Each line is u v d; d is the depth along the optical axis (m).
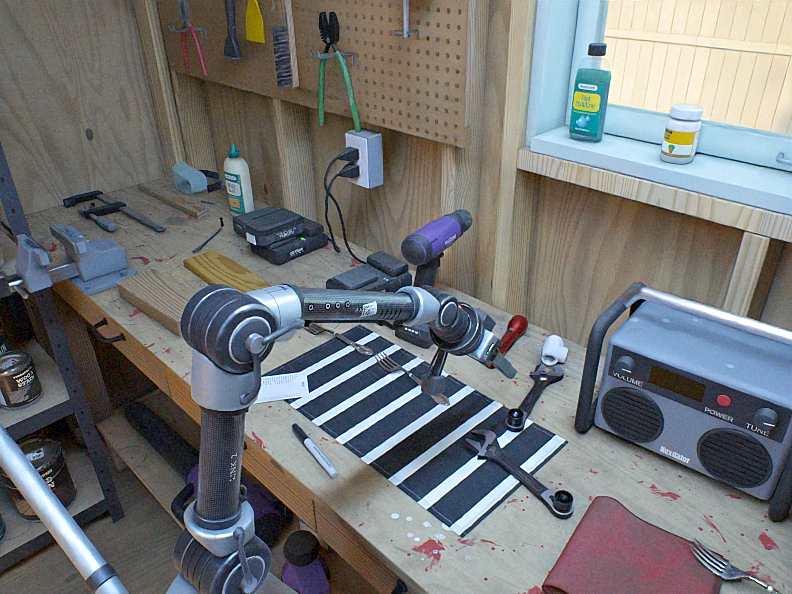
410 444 1.012
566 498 0.890
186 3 1.685
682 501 0.905
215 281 1.454
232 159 1.732
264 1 1.521
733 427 0.866
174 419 2.159
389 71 1.310
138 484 2.154
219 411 0.559
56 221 1.820
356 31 1.336
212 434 0.571
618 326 1.273
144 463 1.983
